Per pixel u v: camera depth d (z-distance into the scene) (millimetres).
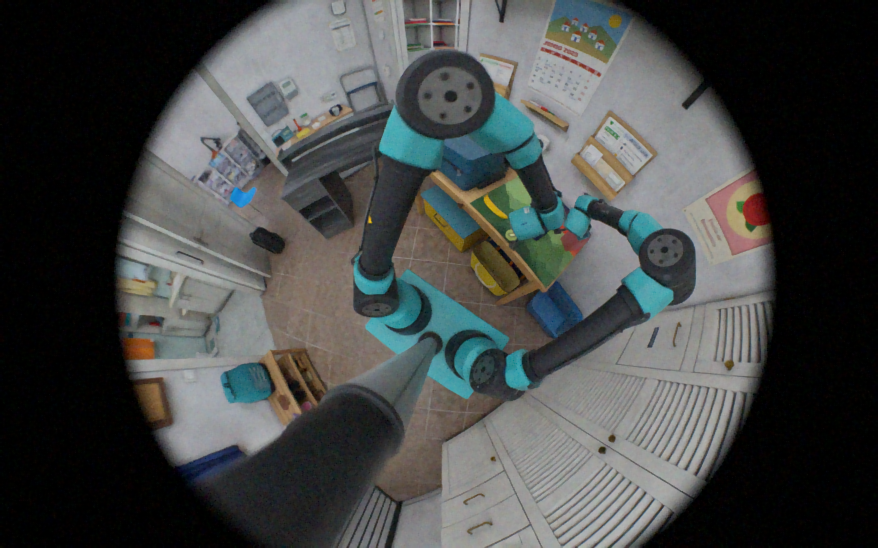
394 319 522
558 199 328
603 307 248
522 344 1410
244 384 569
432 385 1322
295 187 920
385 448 54
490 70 508
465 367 487
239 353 1252
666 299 144
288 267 1560
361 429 50
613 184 486
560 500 236
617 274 774
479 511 350
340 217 1571
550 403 815
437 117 139
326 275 1541
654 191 352
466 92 116
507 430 860
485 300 1503
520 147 196
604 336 231
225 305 1401
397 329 595
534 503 280
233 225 1058
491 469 596
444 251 1607
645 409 296
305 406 953
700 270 267
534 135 185
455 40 829
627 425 310
